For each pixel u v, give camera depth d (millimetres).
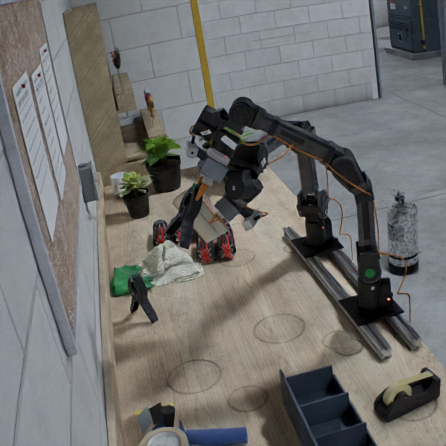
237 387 1482
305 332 1646
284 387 1332
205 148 2861
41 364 830
